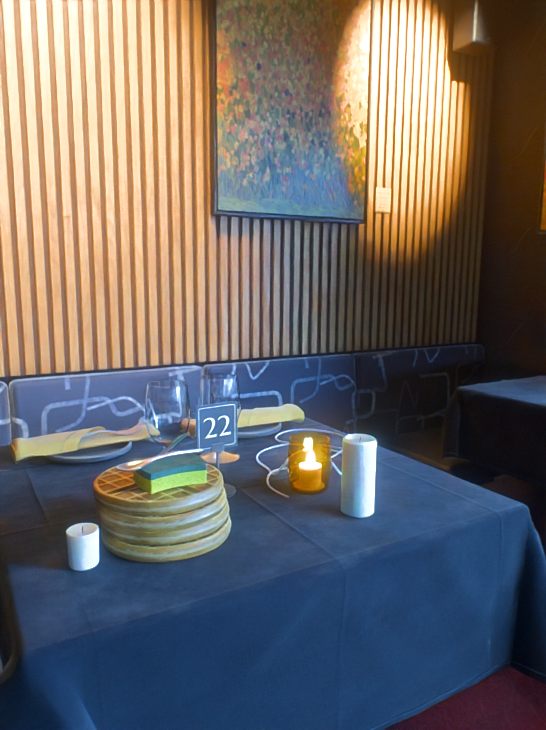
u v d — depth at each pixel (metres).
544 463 1.575
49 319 1.779
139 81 1.812
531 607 0.890
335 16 2.067
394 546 0.750
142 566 0.689
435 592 0.794
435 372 2.548
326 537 0.769
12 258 1.690
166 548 0.698
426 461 2.057
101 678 0.564
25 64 1.634
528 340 2.524
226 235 2.021
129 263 1.865
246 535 0.773
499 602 0.880
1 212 1.657
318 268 2.253
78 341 1.832
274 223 2.111
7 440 1.694
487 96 2.558
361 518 0.830
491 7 2.291
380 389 2.394
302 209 2.113
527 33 2.420
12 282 1.698
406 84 2.323
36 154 1.682
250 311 2.129
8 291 1.696
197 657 0.612
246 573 0.675
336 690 0.727
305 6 2.001
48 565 0.690
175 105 1.866
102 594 0.628
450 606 0.816
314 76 2.059
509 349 2.613
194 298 2.010
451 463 2.012
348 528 0.797
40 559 0.704
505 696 1.503
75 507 0.862
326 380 2.254
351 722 0.752
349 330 2.357
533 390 1.780
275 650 0.662
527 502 2.245
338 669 0.723
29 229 1.714
